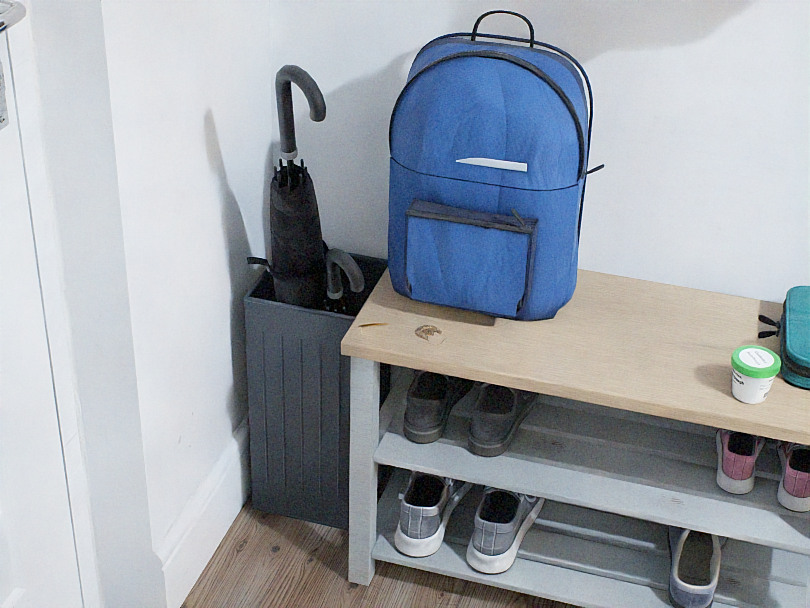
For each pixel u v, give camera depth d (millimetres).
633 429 2111
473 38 1884
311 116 1757
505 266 1876
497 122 1812
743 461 1955
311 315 2074
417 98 1853
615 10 1915
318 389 2145
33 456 1802
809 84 1887
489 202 1881
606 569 2122
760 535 1905
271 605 2129
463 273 1896
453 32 2004
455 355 1898
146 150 1741
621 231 2090
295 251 1987
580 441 2081
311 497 2270
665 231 2068
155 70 1725
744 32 1877
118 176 1676
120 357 1828
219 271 2068
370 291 2248
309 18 2062
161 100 1758
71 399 1879
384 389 2305
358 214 2216
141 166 1735
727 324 1991
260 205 2194
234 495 2277
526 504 2170
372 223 2217
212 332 2086
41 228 1712
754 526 1921
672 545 2137
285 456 2239
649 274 2114
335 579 2184
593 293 2057
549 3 1938
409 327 1958
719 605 2061
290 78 1743
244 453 2288
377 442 2050
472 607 2139
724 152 1975
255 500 2312
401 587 2173
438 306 2010
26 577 1845
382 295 2033
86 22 1574
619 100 1982
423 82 1849
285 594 2151
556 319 1989
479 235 1865
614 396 1830
